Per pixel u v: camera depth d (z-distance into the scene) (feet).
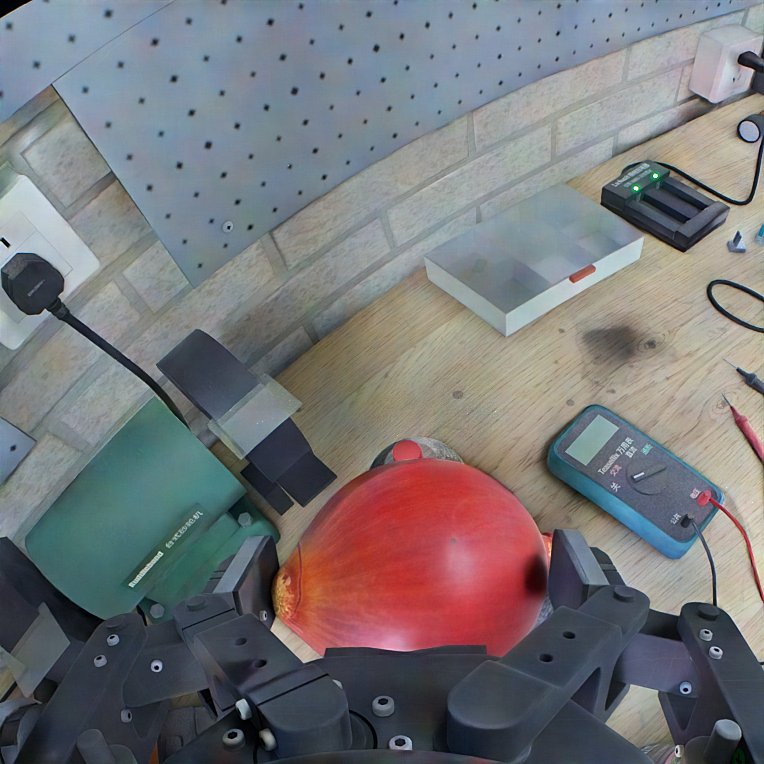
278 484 1.311
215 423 1.180
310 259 1.391
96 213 0.849
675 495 1.428
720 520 1.506
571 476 1.492
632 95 1.327
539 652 0.315
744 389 1.499
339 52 0.758
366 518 0.449
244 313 1.423
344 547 0.454
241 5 0.559
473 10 0.775
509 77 1.023
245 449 1.167
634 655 0.406
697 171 1.518
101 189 0.810
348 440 1.641
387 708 0.304
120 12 0.461
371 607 0.462
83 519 1.142
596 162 1.615
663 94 1.373
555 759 0.283
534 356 1.580
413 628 0.468
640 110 1.417
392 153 1.176
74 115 0.591
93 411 1.330
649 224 1.499
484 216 1.617
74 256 0.816
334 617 0.474
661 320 1.533
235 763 0.283
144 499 1.167
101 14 0.447
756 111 1.483
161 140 0.748
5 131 0.563
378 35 0.755
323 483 1.293
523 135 1.336
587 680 0.359
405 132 1.066
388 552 0.445
